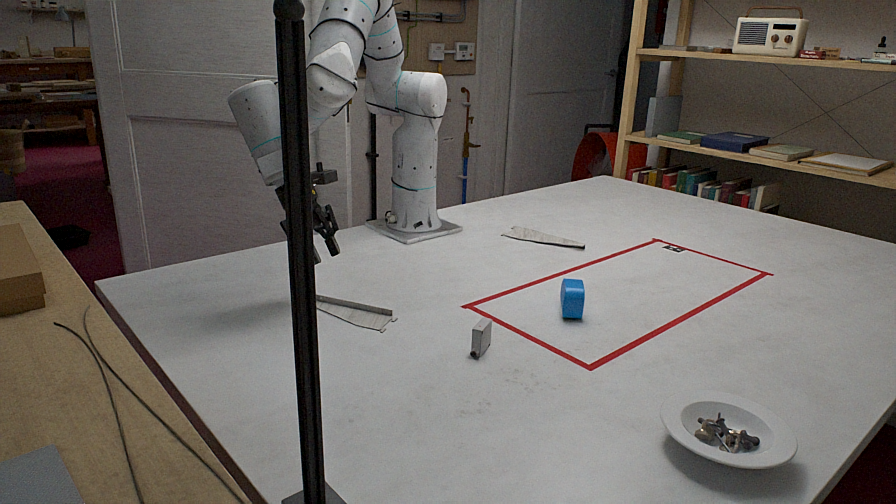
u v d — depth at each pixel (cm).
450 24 337.7
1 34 611.9
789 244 176.0
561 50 379.0
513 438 88.3
